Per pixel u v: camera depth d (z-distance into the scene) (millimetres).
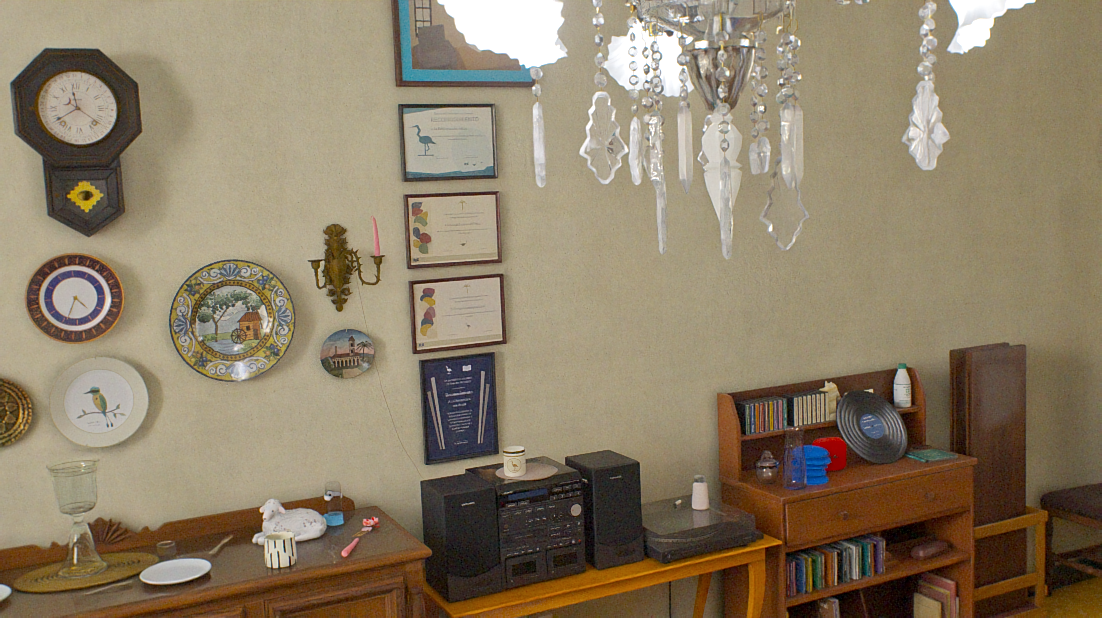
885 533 4232
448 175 3330
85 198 2860
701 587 3791
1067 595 4655
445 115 3306
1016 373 4272
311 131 3142
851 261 4089
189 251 3016
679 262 3744
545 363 3542
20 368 2849
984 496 4245
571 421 3602
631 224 3646
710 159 1161
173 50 2957
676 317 3756
